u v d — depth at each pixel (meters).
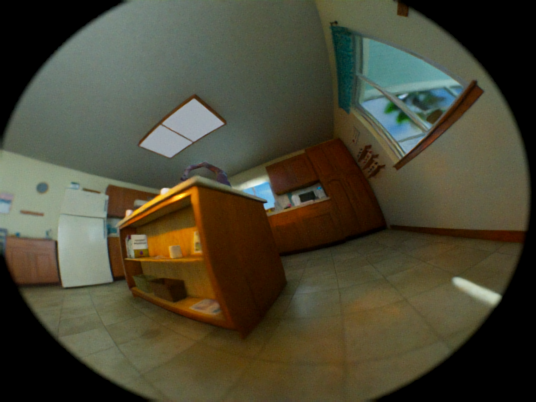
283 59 1.003
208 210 0.619
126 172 2.242
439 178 0.605
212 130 1.876
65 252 0.733
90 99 0.664
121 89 0.793
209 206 0.637
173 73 0.900
